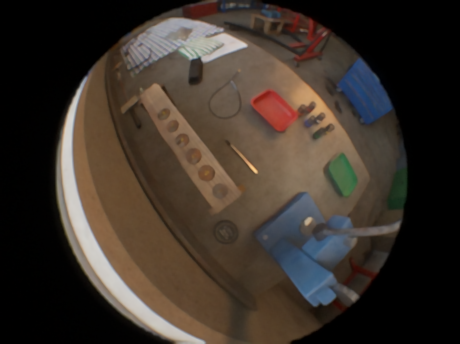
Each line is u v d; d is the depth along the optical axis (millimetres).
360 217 1383
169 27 637
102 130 334
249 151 524
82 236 130
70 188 138
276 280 474
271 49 1627
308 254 267
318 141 533
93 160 236
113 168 318
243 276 476
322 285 165
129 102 526
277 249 397
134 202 334
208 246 488
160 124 368
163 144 524
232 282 429
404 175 925
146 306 123
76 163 159
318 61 1640
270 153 524
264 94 529
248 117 538
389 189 1429
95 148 262
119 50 631
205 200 505
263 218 501
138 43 619
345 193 505
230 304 337
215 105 542
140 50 599
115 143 397
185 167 356
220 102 543
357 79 992
